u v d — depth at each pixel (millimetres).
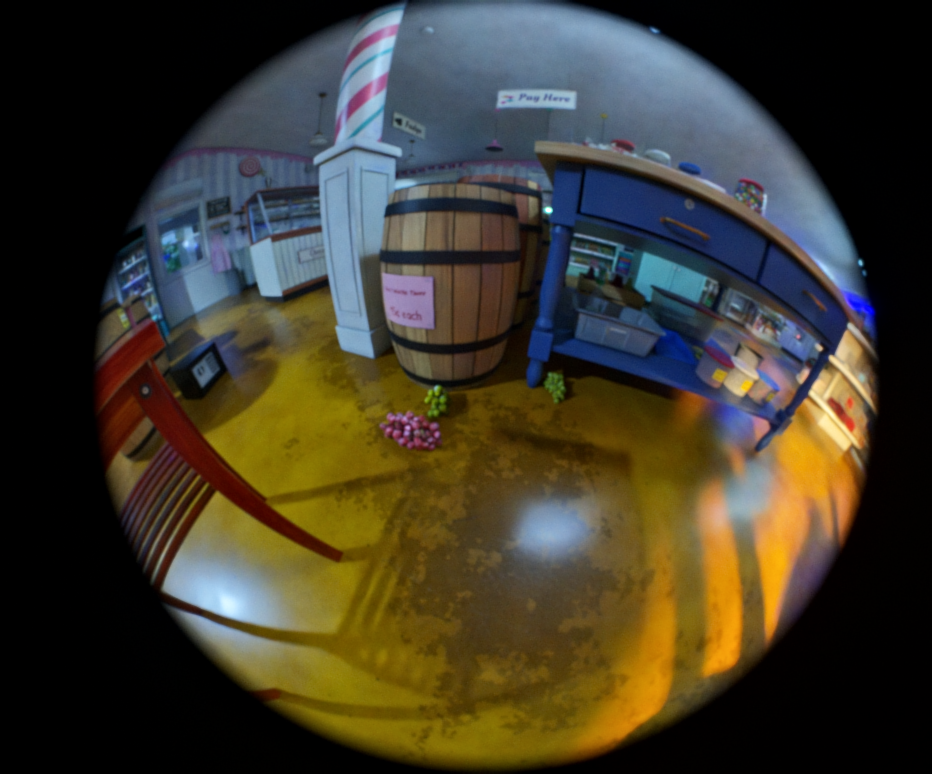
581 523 462
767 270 284
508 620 289
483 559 395
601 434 697
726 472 532
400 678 168
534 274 1051
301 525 378
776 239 211
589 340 780
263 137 1327
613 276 2459
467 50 761
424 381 786
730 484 489
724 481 504
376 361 950
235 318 1501
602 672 173
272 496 410
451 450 624
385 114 1976
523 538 436
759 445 573
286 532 217
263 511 184
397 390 808
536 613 299
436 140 3115
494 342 734
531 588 344
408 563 370
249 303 1917
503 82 1352
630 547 397
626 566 361
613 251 2815
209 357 659
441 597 321
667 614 241
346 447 587
